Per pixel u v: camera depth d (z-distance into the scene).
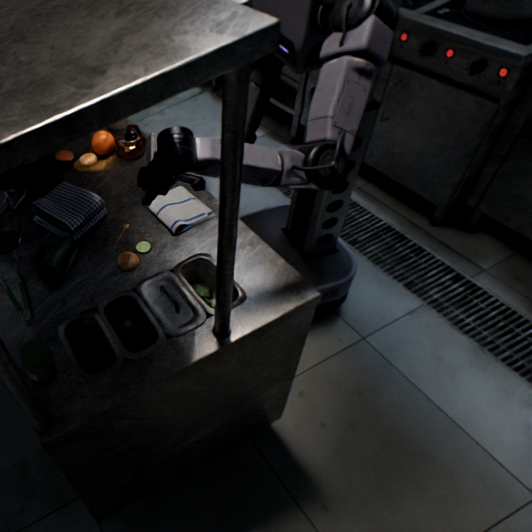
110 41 0.581
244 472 1.576
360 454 1.538
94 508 1.355
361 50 0.919
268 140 2.668
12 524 1.623
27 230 1.390
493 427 1.509
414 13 1.720
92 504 1.325
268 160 0.895
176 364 1.007
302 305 1.039
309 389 1.710
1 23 0.698
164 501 1.570
